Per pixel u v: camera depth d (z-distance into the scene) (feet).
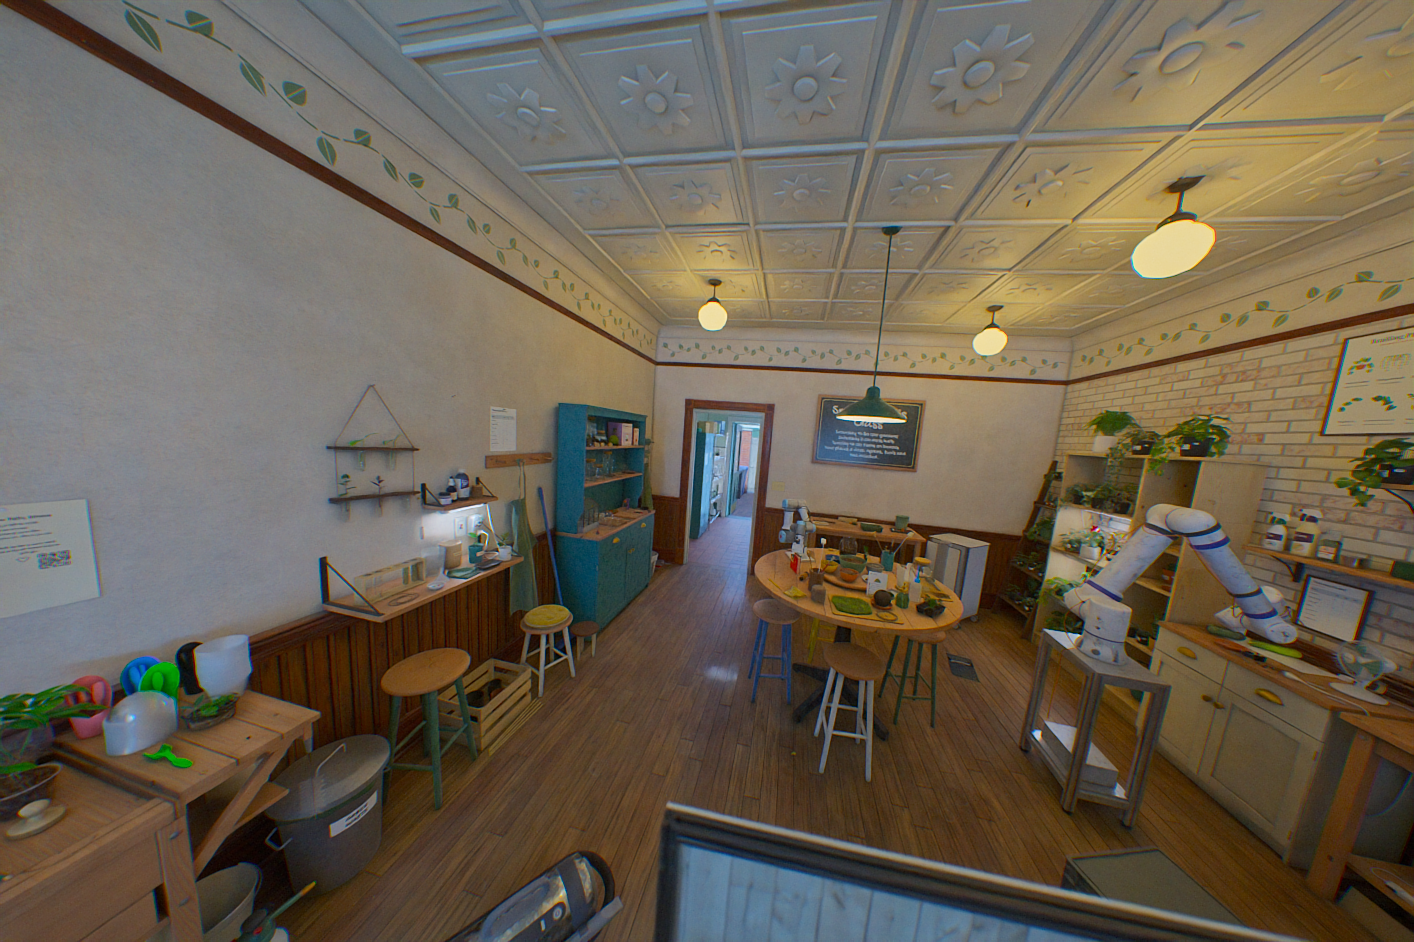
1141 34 3.480
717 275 9.828
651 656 9.364
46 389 2.867
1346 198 5.222
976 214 6.405
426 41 4.140
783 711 7.786
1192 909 3.544
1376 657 5.099
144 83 3.153
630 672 8.668
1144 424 9.655
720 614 11.898
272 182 3.996
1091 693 5.637
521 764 6.062
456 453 6.645
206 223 3.577
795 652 10.047
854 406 7.219
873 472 14.262
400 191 5.279
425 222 5.677
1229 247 6.583
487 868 4.582
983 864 5.057
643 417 12.639
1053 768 6.242
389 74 4.583
